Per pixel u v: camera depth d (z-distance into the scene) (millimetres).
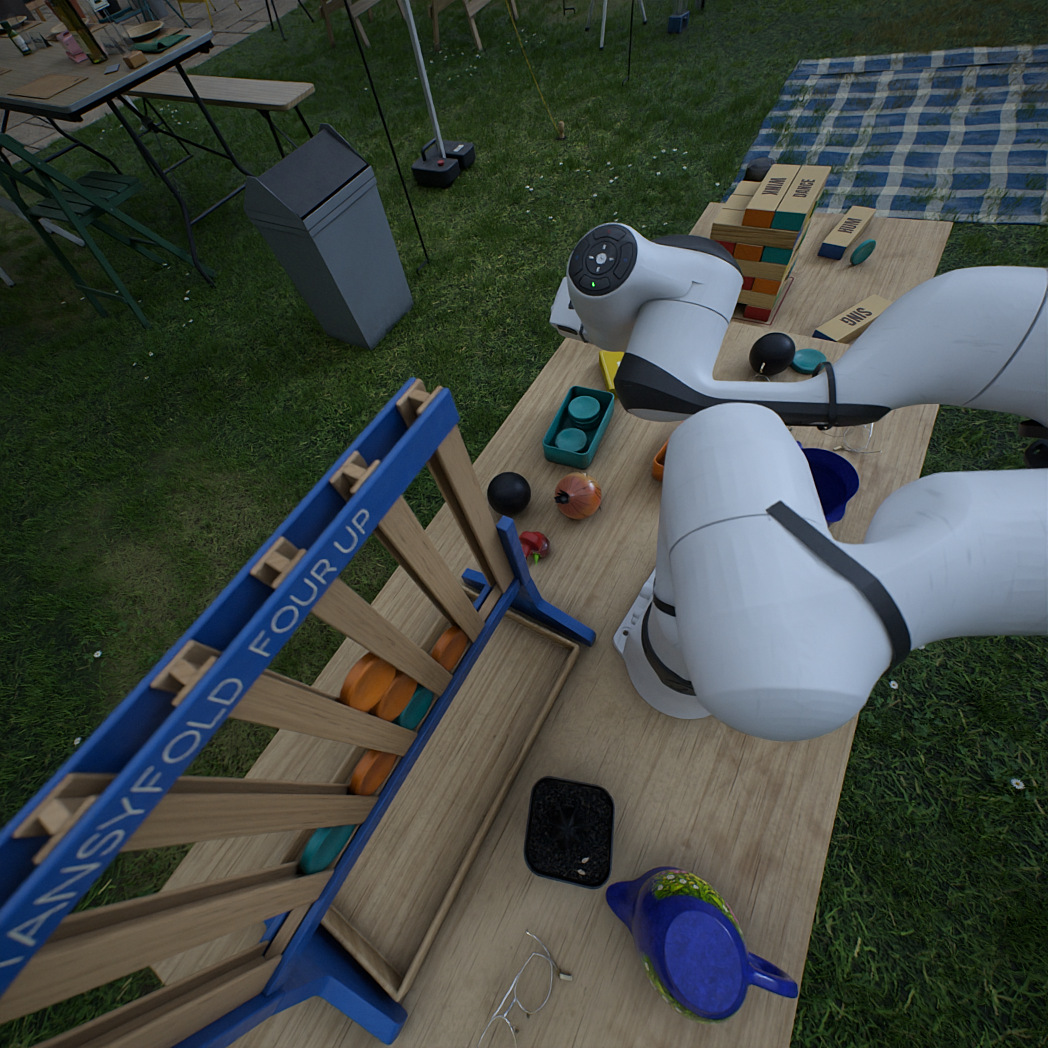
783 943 490
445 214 2556
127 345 2365
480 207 2537
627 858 541
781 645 271
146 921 272
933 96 2341
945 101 2298
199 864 607
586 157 2630
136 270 2747
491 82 3360
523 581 579
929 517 299
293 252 1746
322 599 289
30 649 1535
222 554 1612
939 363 402
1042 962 877
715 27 3192
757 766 567
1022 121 2121
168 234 2902
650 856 539
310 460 1774
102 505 1820
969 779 1011
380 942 533
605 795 511
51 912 210
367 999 487
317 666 1352
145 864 1167
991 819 977
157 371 2217
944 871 948
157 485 1812
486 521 449
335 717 351
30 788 1308
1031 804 981
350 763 615
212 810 277
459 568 764
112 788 212
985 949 884
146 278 2684
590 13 3462
